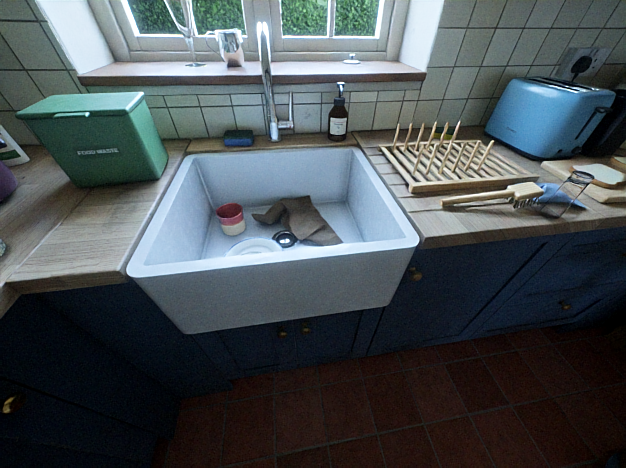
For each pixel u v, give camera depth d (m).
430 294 0.792
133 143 0.586
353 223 0.901
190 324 0.580
